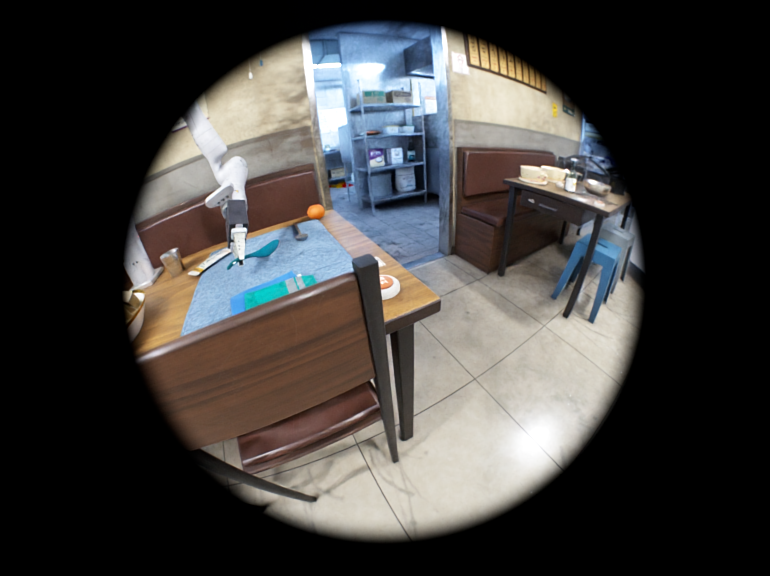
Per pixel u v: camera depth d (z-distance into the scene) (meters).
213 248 0.743
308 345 0.247
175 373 0.173
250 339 0.207
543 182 1.228
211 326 0.186
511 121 1.608
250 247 0.678
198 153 0.854
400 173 3.123
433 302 0.397
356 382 0.321
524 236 1.737
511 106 1.530
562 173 1.221
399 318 0.375
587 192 1.093
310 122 1.052
